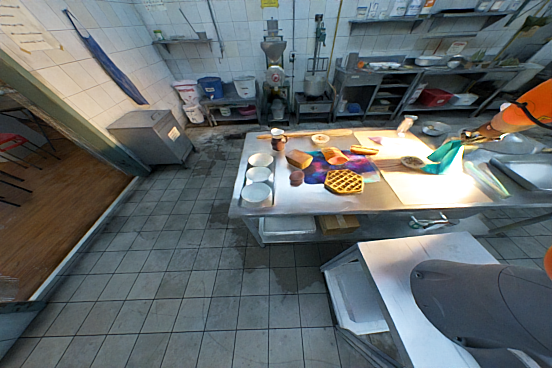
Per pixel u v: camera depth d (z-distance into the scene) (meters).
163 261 1.283
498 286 0.303
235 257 1.289
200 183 1.886
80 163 2.223
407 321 0.407
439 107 2.699
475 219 1.260
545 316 0.255
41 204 1.729
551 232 1.362
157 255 1.317
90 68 1.456
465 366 0.353
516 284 0.293
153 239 1.415
